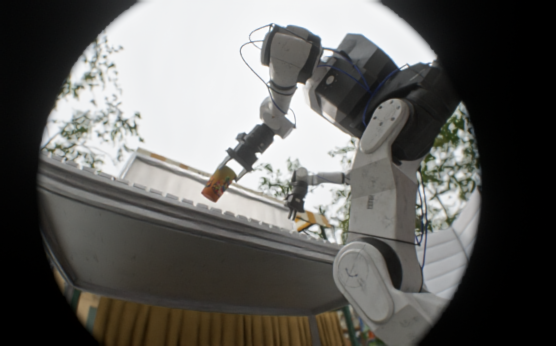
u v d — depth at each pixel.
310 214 2.917
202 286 0.818
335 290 1.006
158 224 0.392
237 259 0.622
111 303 1.153
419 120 0.378
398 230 0.356
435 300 0.260
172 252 0.566
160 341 1.154
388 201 0.383
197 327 1.353
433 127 0.379
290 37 0.391
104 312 1.077
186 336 1.259
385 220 0.376
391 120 0.393
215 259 0.614
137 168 1.416
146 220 0.383
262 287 0.865
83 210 0.404
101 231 0.470
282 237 0.527
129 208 0.354
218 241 0.448
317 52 0.385
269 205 1.975
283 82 0.440
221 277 0.741
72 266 0.659
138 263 0.622
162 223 0.383
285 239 0.528
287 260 0.650
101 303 1.105
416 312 0.245
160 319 1.245
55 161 0.308
